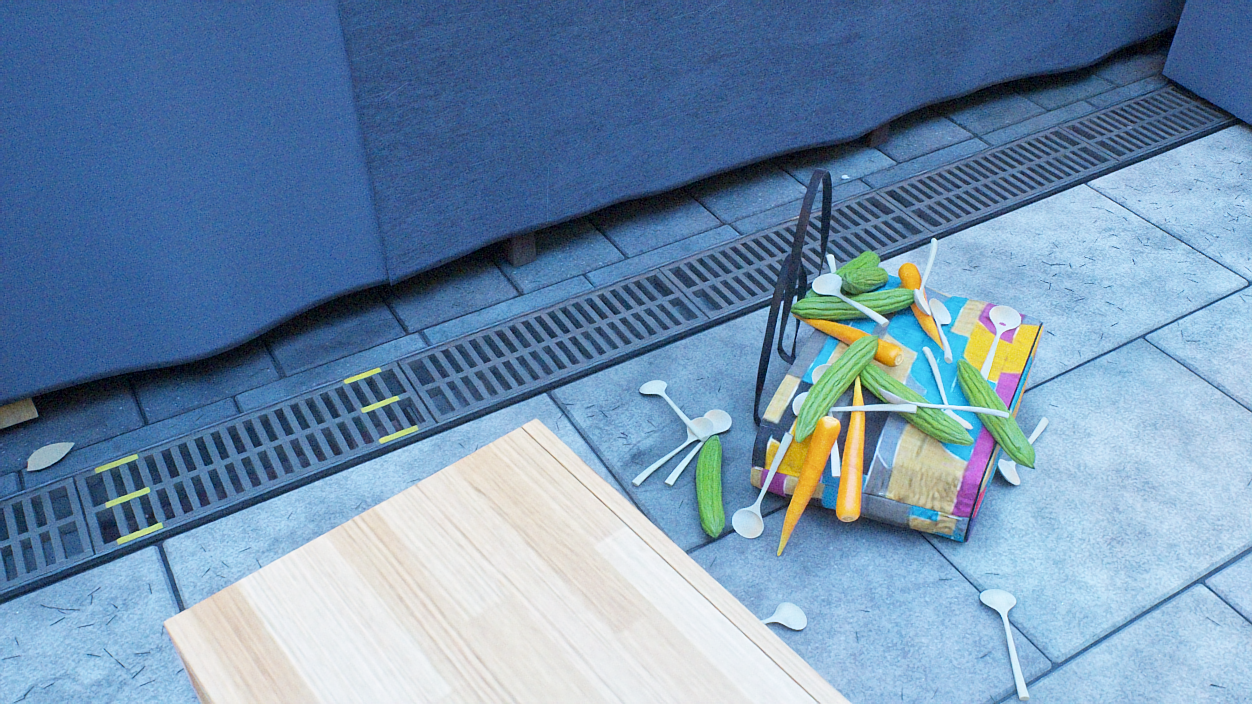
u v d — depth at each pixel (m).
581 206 1.979
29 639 1.426
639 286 2.002
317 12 1.550
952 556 1.519
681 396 1.763
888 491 1.488
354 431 1.708
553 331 1.890
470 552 1.032
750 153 2.137
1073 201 2.179
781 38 2.013
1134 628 1.430
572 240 2.089
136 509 1.591
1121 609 1.452
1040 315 1.912
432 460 1.660
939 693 1.360
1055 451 1.667
